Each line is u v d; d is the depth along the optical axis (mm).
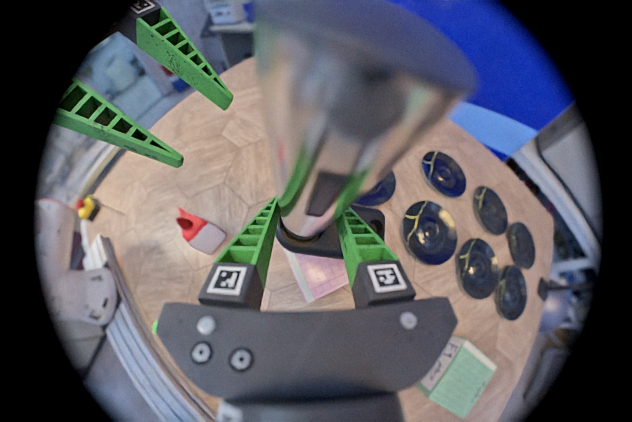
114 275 285
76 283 170
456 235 332
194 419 188
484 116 458
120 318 242
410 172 403
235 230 356
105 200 391
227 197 381
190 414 192
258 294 83
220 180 397
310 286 271
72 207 414
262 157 416
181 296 307
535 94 259
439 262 315
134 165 433
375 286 73
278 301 311
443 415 214
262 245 97
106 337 912
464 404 183
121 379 789
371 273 79
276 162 57
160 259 331
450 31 316
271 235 123
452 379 206
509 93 328
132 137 59
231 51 1541
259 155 419
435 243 334
